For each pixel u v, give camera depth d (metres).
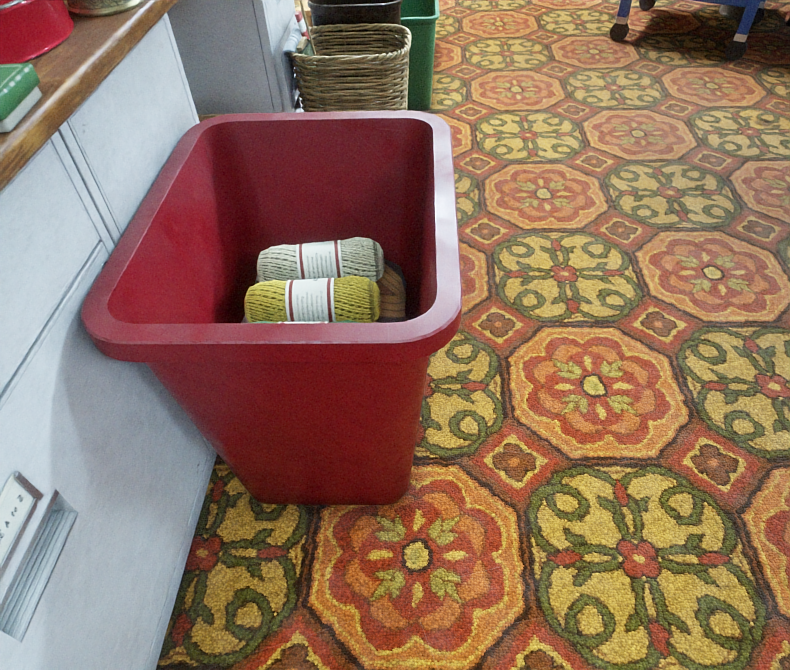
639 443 1.010
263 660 0.791
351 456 0.799
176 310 0.752
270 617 0.829
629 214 1.481
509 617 0.819
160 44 0.798
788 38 2.262
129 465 0.716
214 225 0.888
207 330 0.570
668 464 0.980
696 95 1.940
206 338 0.562
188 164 0.811
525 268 1.345
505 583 0.852
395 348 0.558
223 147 0.902
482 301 1.272
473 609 0.828
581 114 1.870
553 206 1.515
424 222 0.915
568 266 1.345
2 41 0.541
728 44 2.106
